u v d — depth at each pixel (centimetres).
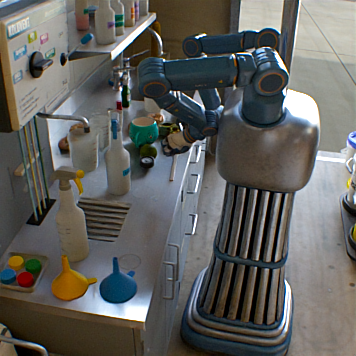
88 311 107.3
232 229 163.1
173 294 148.3
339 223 287.5
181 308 221.5
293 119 133.9
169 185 158.6
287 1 124.7
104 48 136.4
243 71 117.3
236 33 156.5
